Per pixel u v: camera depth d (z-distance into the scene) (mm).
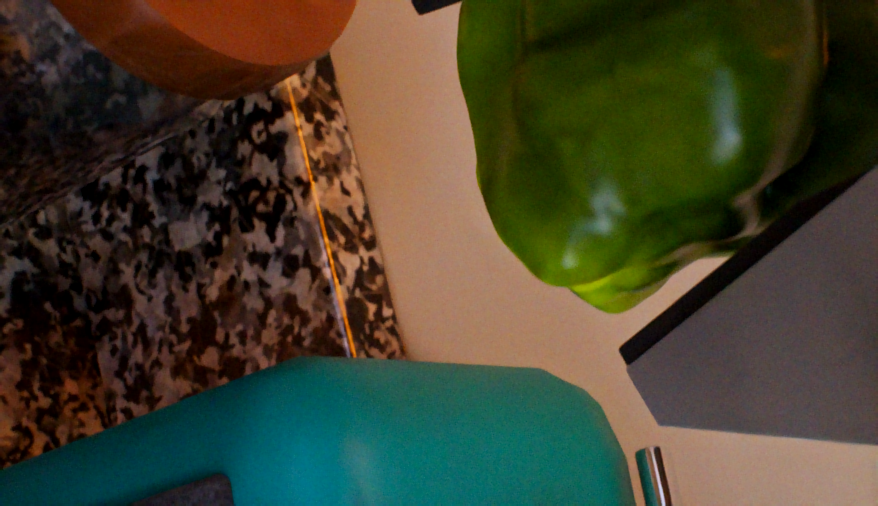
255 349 368
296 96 363
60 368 395
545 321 345
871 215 117
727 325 137
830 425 130
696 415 146
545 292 344
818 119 138
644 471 277
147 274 390
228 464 239
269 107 365
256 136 367
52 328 396
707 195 135
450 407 253
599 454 274
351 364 248
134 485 252
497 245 352
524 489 257
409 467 239
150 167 389
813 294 126
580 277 139
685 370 145
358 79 375
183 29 276
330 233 358
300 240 359
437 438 246
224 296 374
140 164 391
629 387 332
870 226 117
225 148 373
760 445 314
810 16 136
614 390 334
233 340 373
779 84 132
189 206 381
